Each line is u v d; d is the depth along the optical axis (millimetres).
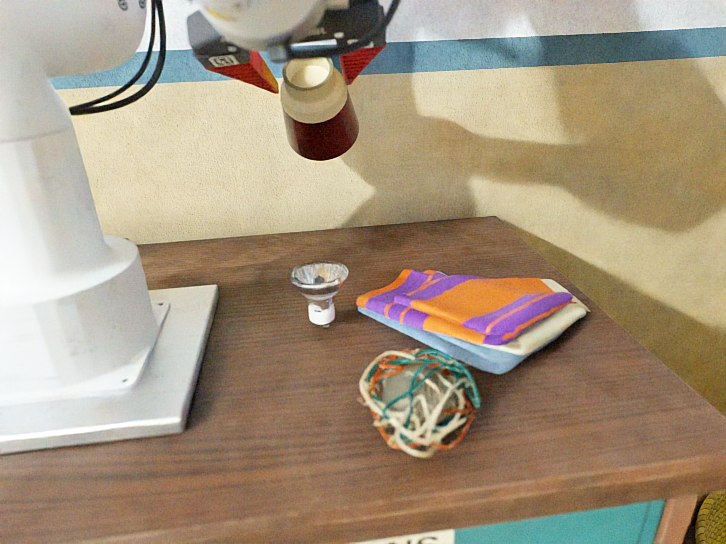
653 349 862
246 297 517
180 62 590
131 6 381
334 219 693
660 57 659
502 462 312
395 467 311
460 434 317
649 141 705
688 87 680
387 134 655
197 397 378
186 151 632
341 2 328
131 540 274
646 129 697
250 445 332
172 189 648
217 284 546
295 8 267
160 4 410
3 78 301
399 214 702
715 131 711
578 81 658
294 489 299
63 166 342
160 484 306
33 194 330
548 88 657
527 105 663
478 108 656
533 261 569
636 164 716
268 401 371
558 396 364
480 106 655
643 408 350
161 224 665
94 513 289
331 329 456
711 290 825
